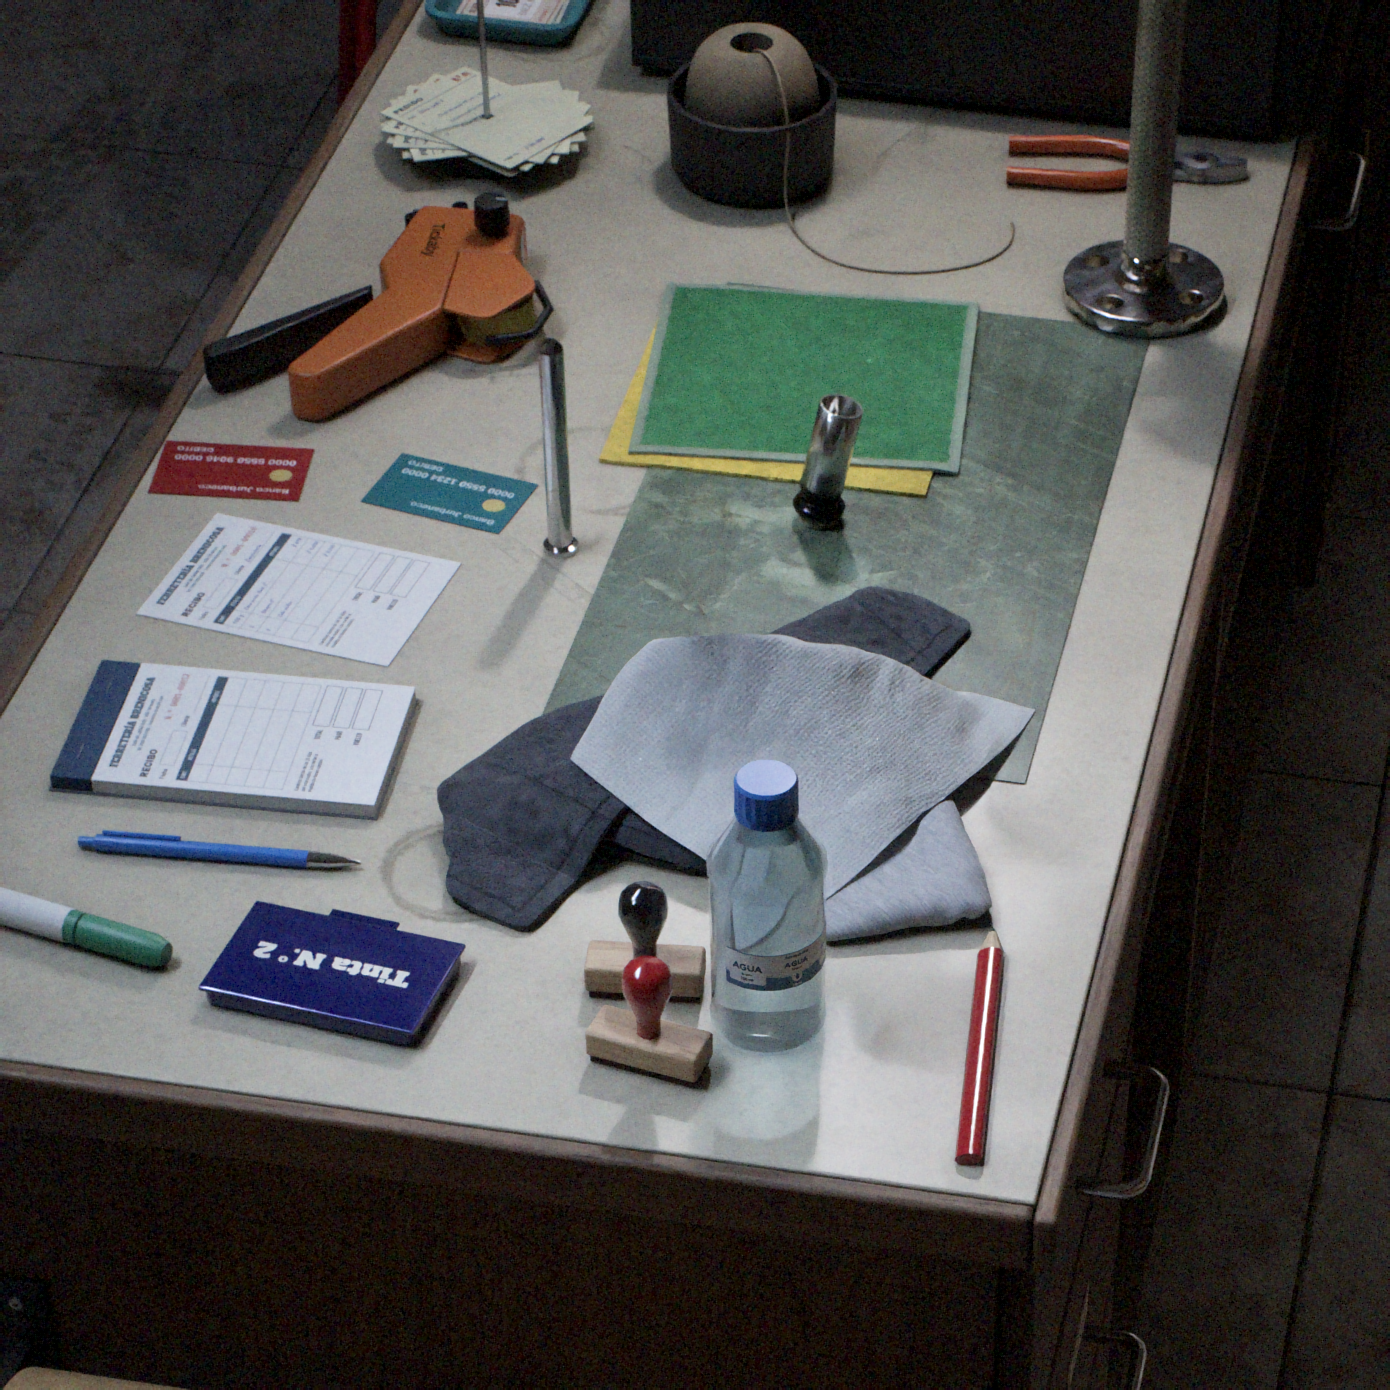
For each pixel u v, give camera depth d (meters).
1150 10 2.339
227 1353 2.084
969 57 2.611
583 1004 1.988
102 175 4.405
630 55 2.687
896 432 2.355
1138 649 2.213
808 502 2.281
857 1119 1.931
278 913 2.015
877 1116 1.932
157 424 2.355
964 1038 1.975
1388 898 3.546
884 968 2.012
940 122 2.631
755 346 2.419
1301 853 3.590
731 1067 1.956
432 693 2.171
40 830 2.079
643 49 2.650
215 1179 1.998
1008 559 2.271
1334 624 3.845
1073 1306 2.214
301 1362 2.078
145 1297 2.066
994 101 2.628
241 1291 2.050
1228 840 3.438
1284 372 3.332
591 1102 1.936
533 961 2.011
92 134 4.468
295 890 2.048
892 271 2.492
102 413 4.066
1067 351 2.431
